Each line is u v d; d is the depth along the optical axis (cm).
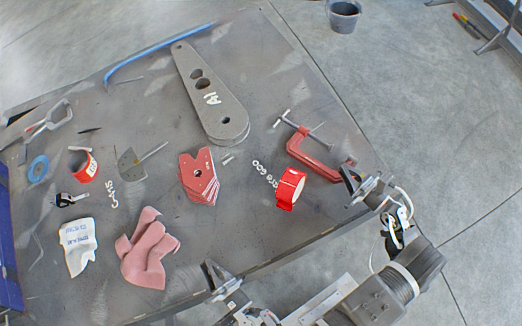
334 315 60.5
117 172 109.4
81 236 96.6
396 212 84.2
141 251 90.8
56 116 127.0
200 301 92.8
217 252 93.2
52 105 131.0
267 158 107.3
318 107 115.8
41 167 113.4
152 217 91.6
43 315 83.7
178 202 102.0
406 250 64.7
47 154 116.9
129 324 84.2
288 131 111.7
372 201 86.5
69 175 110.7
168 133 115.7
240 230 96.0
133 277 88.0
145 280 89.6
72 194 106.4
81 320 83.4
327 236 95.1
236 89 123.0
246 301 77.1
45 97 149.9
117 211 101.9
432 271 60.0
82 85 134.7
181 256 93.2
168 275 90.4
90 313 84.7
